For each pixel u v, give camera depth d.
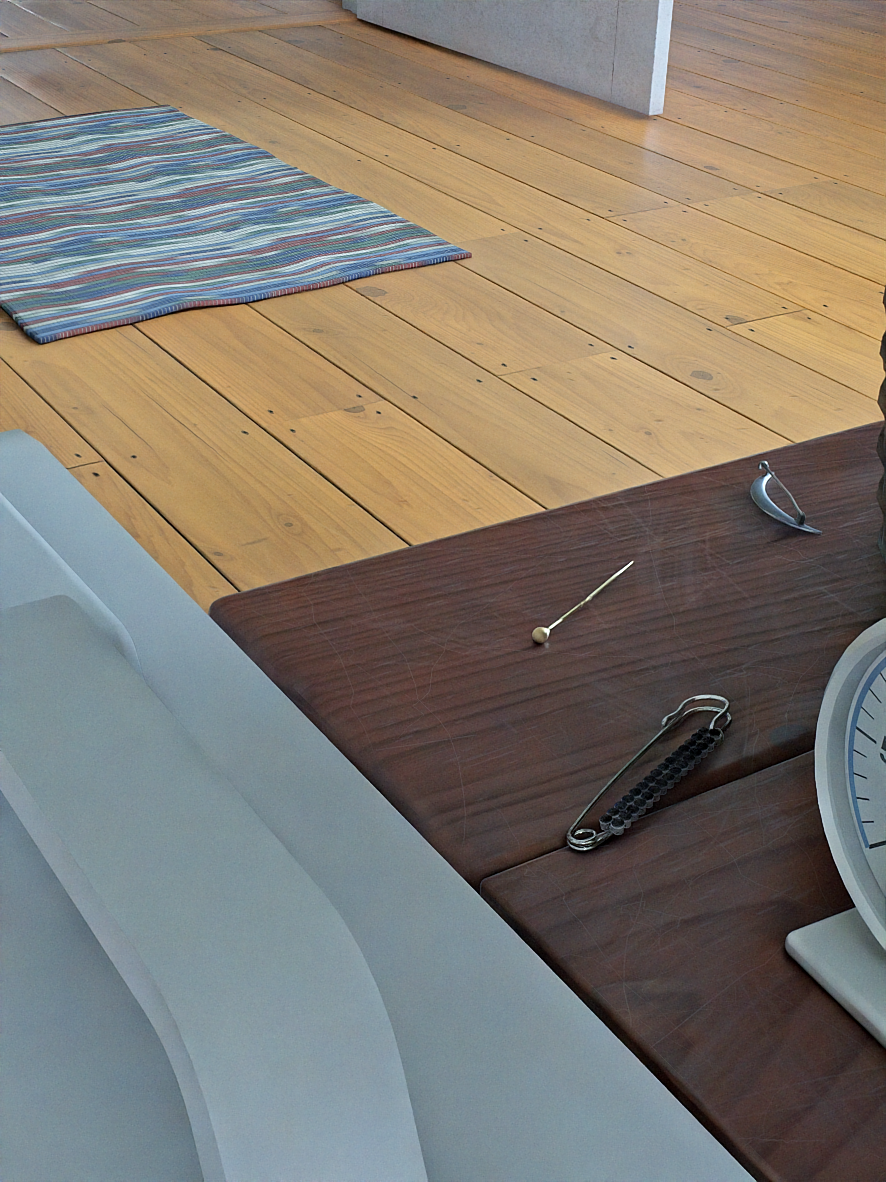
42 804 0.252
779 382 1.985
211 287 2.197
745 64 3.576
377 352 2.029
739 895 0.382
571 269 2.330
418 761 0.424
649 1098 0.264
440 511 1.657
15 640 0.294
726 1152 0.255
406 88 3.277
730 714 0.448
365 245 2.379
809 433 1.855
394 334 2.085
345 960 0.228
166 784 0.258
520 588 0.505
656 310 2.193
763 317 2.181
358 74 3.373
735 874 0.389
